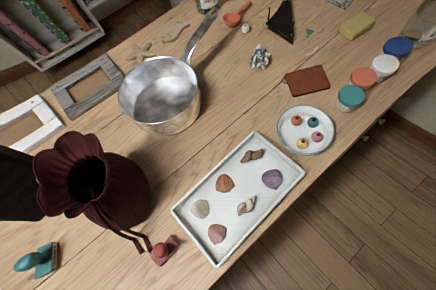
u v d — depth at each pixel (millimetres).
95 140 433
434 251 1116
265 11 780
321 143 567
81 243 535
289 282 1110
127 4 1969
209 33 766
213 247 496
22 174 483
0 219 496
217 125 623
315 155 561
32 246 545
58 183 428
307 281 1104
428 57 638
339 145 565
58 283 508
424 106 1186
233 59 711
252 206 502
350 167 1299
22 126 680
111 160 475
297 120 574
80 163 467
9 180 471
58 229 554
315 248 1156
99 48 1898
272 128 602
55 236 548
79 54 1891
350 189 1252
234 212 520
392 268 1098
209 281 476
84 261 519
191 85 679
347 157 1324
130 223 494
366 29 684
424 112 1206
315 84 630
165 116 646
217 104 651
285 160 548
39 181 403
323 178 1290
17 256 541
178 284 480
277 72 673
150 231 529
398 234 1148
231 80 679
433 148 1294
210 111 643
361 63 655
